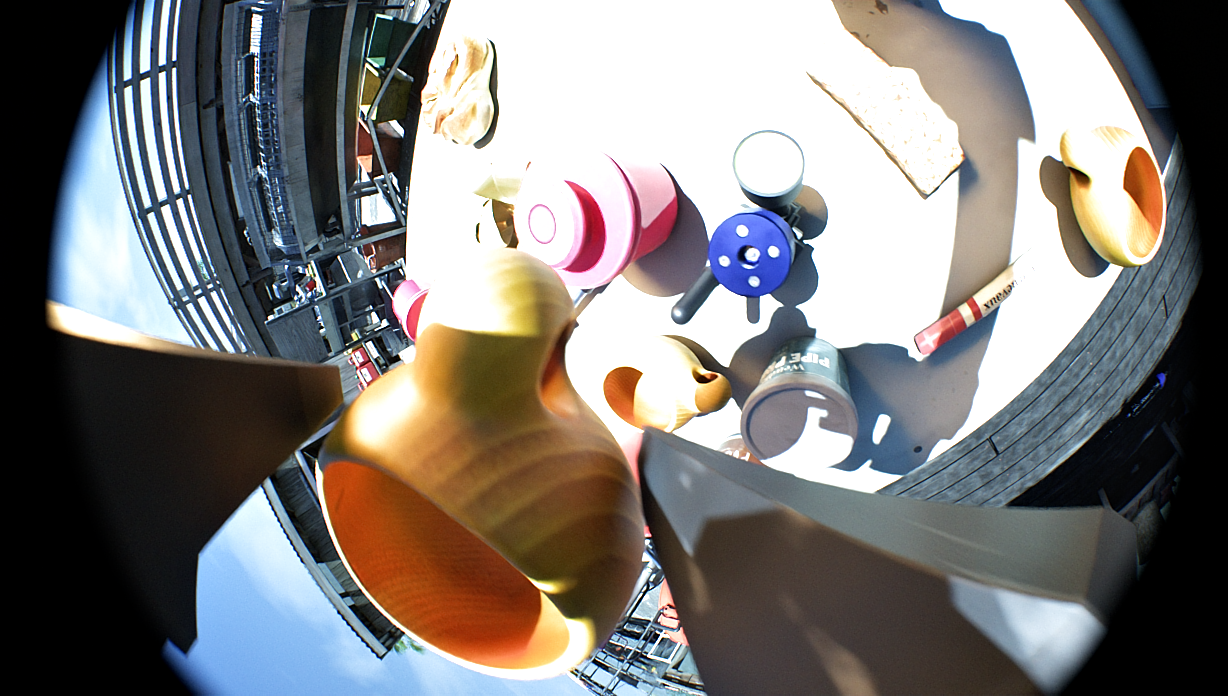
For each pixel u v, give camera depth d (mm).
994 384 148
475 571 84
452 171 399
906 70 124
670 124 231
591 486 54
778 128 192
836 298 213
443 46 265
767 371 225
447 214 441
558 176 192
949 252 152
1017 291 122
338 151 1265
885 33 120
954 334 153
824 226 201
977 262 140
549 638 59
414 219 512
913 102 124
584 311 356
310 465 3754
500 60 287
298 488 2209
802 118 180
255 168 955
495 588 81
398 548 71
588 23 224
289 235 1368
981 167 117
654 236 227
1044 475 485
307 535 1929
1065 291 89
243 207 937
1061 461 418
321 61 894
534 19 246
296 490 2176
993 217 122
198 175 1336
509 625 66
